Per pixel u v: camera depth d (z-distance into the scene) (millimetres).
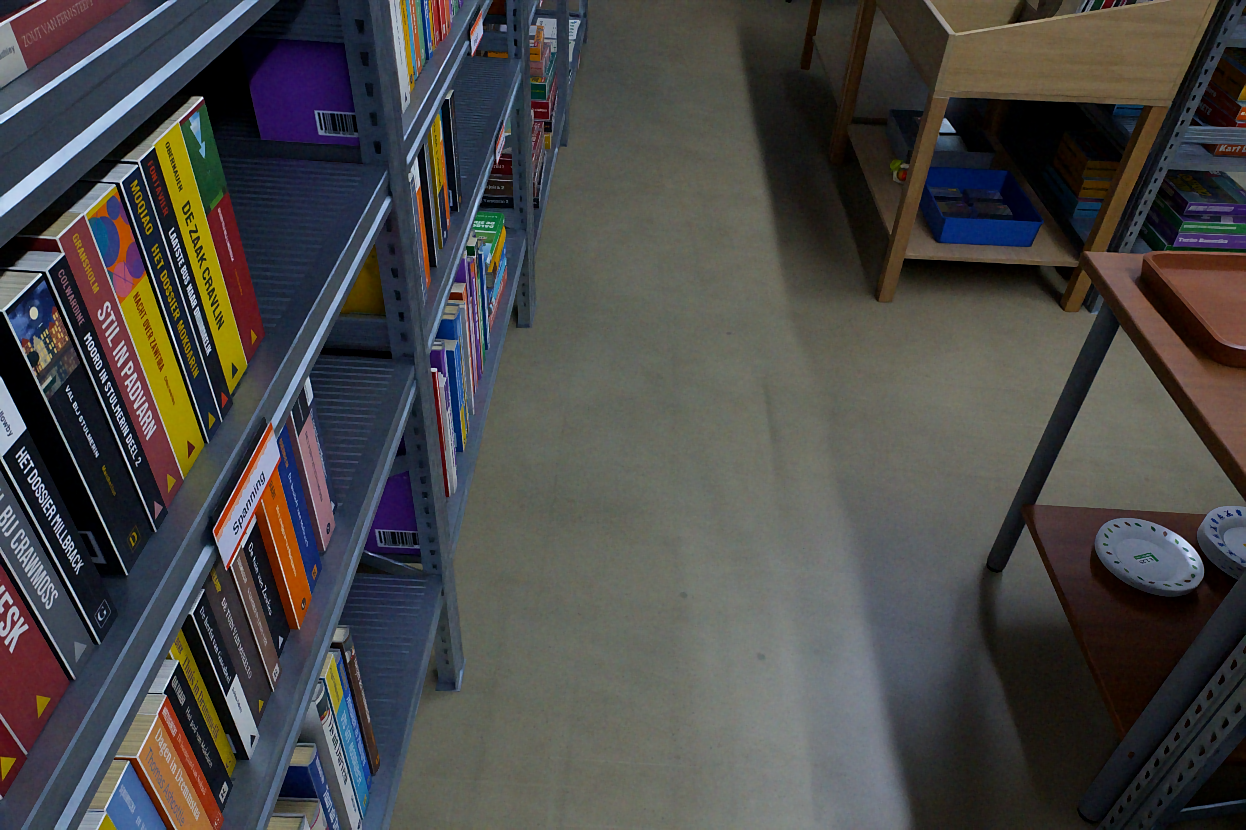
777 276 2933
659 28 4841
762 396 2445
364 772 1206
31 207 437
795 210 3296
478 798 1554
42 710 499
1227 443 1195
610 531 2040
